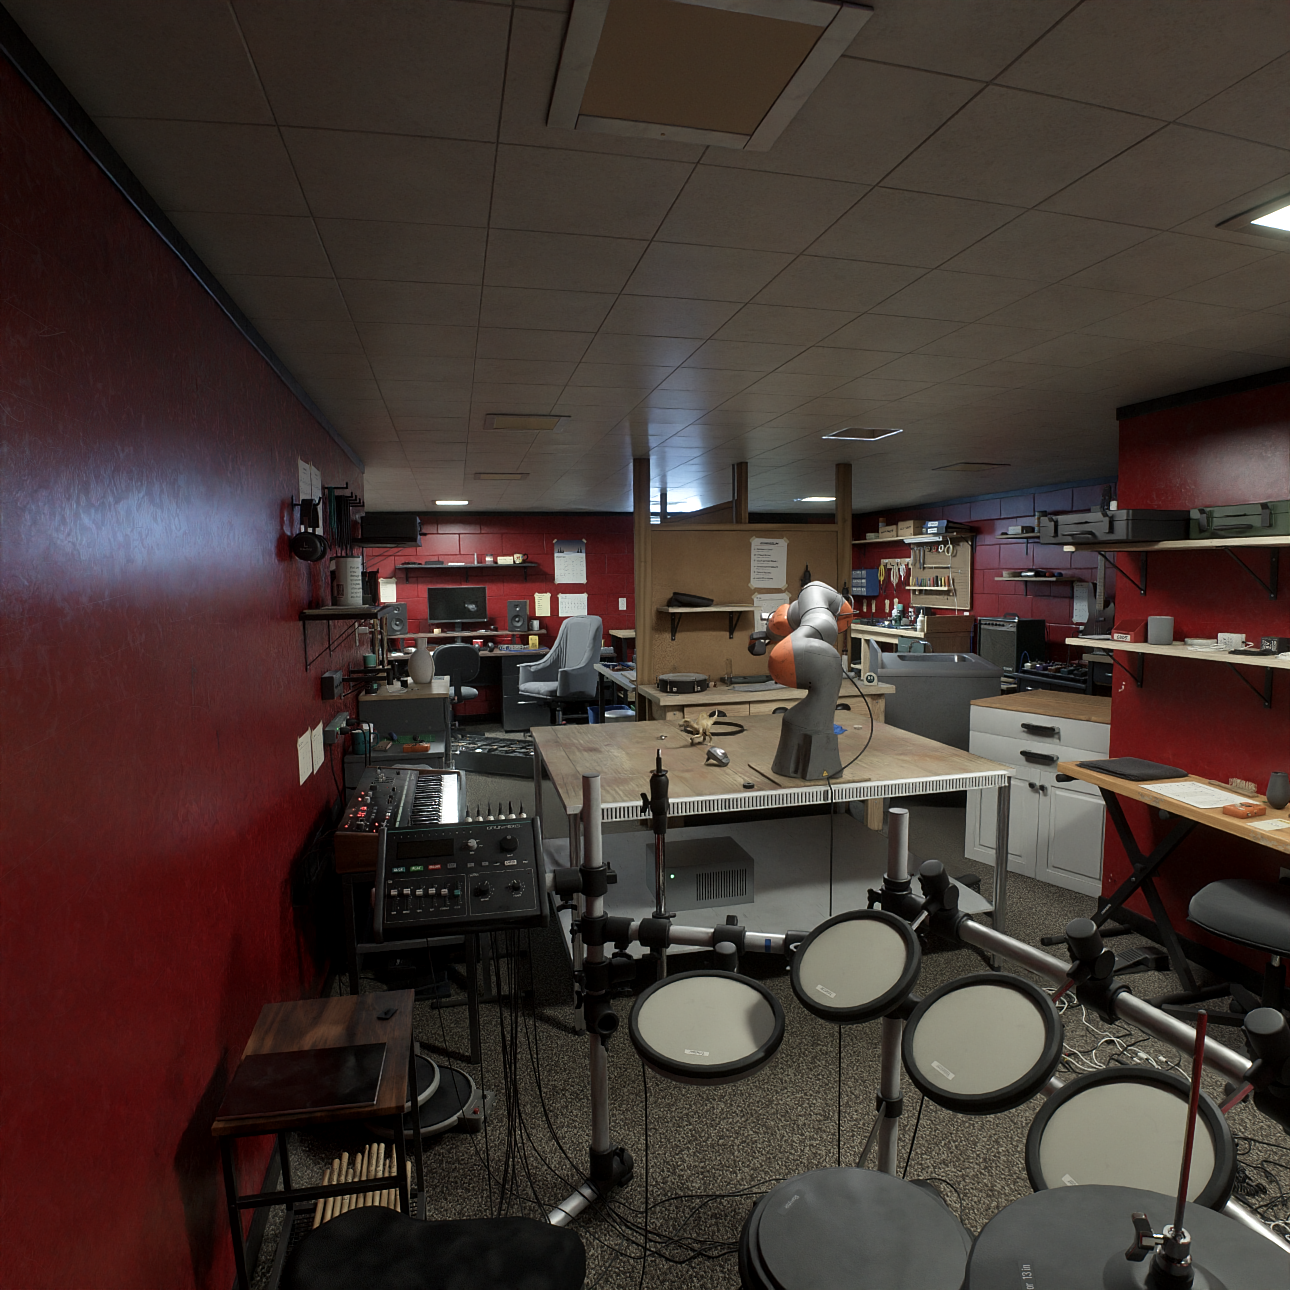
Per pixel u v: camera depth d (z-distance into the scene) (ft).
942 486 19.702
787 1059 7.640
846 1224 2.949
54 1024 2.932
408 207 4.437
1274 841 6.819
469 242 4.955
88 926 3.283
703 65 3.179
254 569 6.458
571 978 9.303
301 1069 4.511
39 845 2.922
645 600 14.755
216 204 4.283
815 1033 8.078
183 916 4.455
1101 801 11.118
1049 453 14.151
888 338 7.156
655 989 4.898
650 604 14.784
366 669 12.087
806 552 15.460
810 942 4.661
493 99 3.414
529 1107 6.965
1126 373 8.331
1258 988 8.395
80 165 3.336
